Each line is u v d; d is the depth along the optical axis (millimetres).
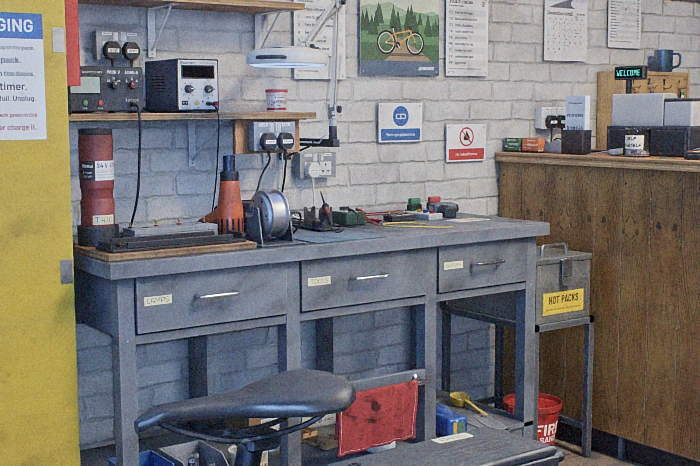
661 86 4468
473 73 4004
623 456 3770
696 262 3428
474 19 3981
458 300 3899
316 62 2841
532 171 3996
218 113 3061
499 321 3707
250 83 3461
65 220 2614
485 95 4070
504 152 4082
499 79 4105
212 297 2700
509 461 1411
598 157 3701
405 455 1434
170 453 2968
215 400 1210
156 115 2980
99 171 2723
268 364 3604
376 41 3724
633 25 4516
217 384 3493
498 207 4168
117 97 2920
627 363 3691
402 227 3305
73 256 2736
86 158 2718
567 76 4324
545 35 4213
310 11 3551
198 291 2718
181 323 2698
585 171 3783
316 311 2953
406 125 3838
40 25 2531
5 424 2572
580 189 3809
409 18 3800
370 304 3063
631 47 4521
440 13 3901
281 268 2860
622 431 3731
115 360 2637
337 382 1263
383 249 3031
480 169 4092
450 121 3979
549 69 4261
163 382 3375
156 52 3258
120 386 2624
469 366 4156
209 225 2929
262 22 3465
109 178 2744
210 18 3355
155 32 3249
